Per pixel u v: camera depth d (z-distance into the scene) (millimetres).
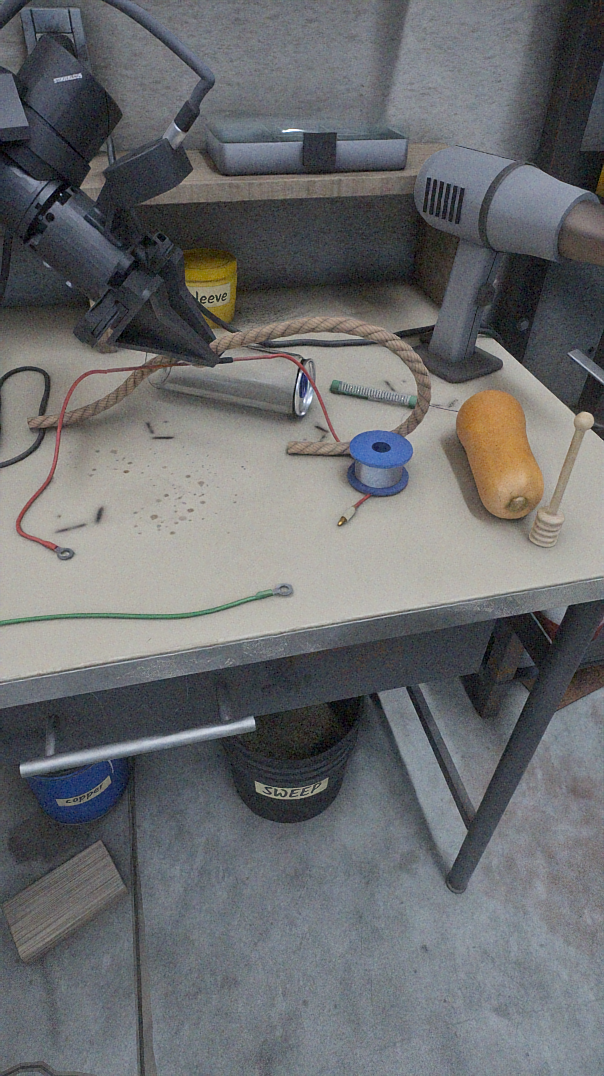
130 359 696
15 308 795
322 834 1063
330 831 1067
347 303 829
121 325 460
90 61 665
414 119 773
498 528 494
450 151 595
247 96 717
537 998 898
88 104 413
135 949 933
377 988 903
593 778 1148
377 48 717
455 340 673
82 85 405
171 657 401
